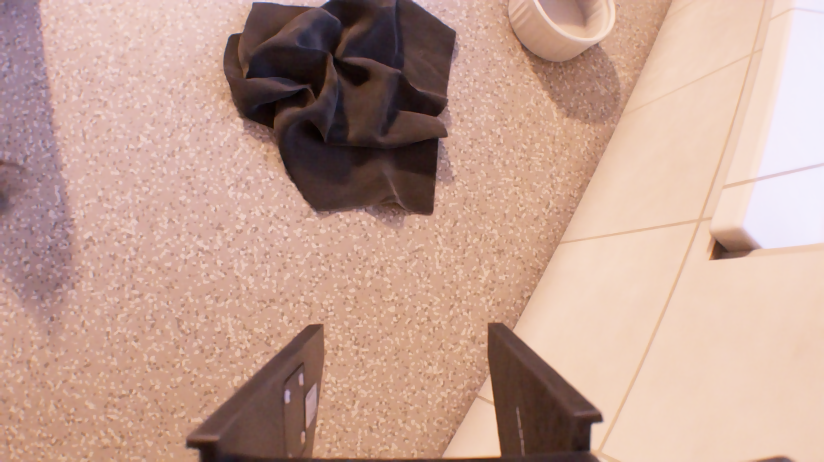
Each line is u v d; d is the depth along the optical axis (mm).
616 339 268
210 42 342
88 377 294
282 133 326
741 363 183
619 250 319
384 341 354
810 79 253
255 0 355
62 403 287
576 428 64
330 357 341
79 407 290
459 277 376
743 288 205
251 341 327
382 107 349
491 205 391
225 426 61
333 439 335
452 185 383
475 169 390
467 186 387
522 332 368
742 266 213
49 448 280
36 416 280
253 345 327
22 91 299
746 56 303
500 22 415
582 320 309
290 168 341
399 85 366
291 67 333
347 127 354
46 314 290
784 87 242
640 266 288
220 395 317
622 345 260
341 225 354
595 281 323
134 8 328
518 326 380
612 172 393
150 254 315
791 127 239
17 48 300
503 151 400
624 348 257
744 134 246
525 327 369
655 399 215
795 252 195
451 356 367
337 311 347
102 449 290
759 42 296
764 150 228
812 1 269
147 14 330
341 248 353
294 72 340
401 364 355
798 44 254
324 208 349
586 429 64
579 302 325
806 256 181
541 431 79
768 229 222
